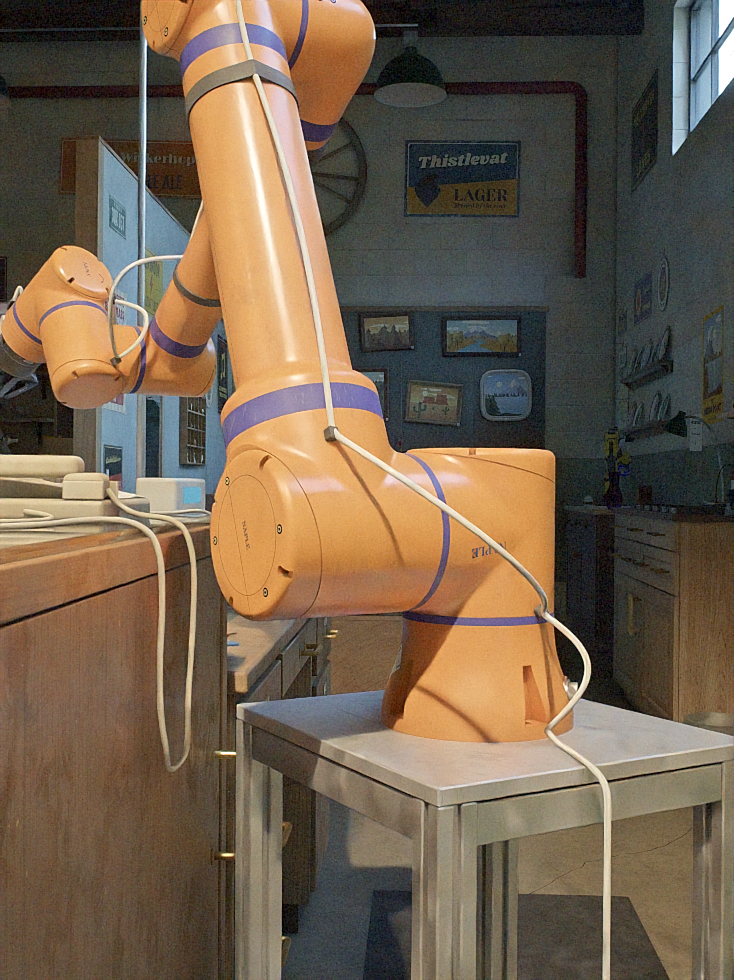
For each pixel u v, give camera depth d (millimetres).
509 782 971
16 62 9158
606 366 8934
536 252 8958
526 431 8950
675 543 4171
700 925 1123
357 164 9025
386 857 3075
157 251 6485
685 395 6545
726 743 1107
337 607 1052
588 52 8933
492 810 964
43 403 9156
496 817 967
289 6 1252
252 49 1194
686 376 6523
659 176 7312
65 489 1101
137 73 9110
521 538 1132
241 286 1120
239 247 1129
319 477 1023
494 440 8963
